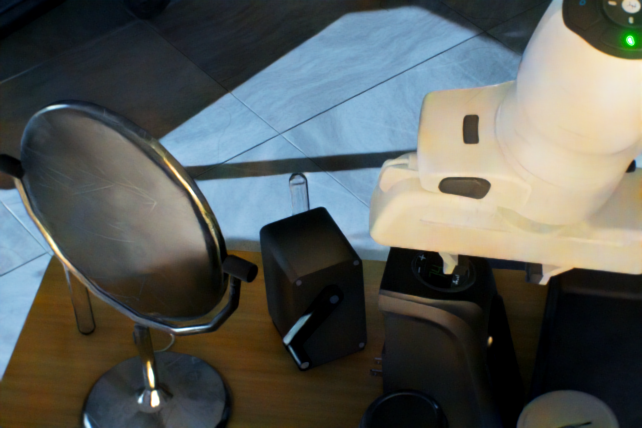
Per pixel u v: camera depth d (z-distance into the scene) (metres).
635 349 1.390
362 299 1.374
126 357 1.426
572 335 1.407
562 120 0.957
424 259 1.251
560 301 1.437
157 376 1.347
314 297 1.350
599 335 1.405
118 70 3.012
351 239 2.636
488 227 1.114
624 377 1.367
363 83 2.937
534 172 1.009
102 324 1.458
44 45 3.087
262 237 1.375
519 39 3.007
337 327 1.382
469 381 1.262
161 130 2.873
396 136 2.822
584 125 0.952
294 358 1.345
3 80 3.013
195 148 2.830
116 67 3.019
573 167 0.996
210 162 2.800
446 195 1.081
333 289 1.340
